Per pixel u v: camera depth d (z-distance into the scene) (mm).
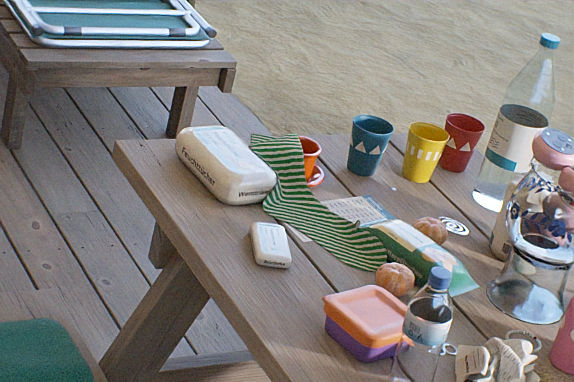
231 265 2139
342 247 2259
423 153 2491
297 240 2251
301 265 2186
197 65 3827
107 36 3765
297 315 2060
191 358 2485
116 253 3509
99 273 3413
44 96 4169
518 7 5900
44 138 3943
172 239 2221
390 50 5131
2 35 3743
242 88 4555
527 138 2422
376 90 4781
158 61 3763
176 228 2206
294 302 2089
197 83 3889
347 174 2493
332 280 2168
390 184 2498
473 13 5699
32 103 4112
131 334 2314
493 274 2300
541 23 5789
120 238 3579
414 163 2507
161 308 2307
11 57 3687
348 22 5283
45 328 2315
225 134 2392
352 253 2250
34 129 3976
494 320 2175
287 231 2273
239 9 5141
